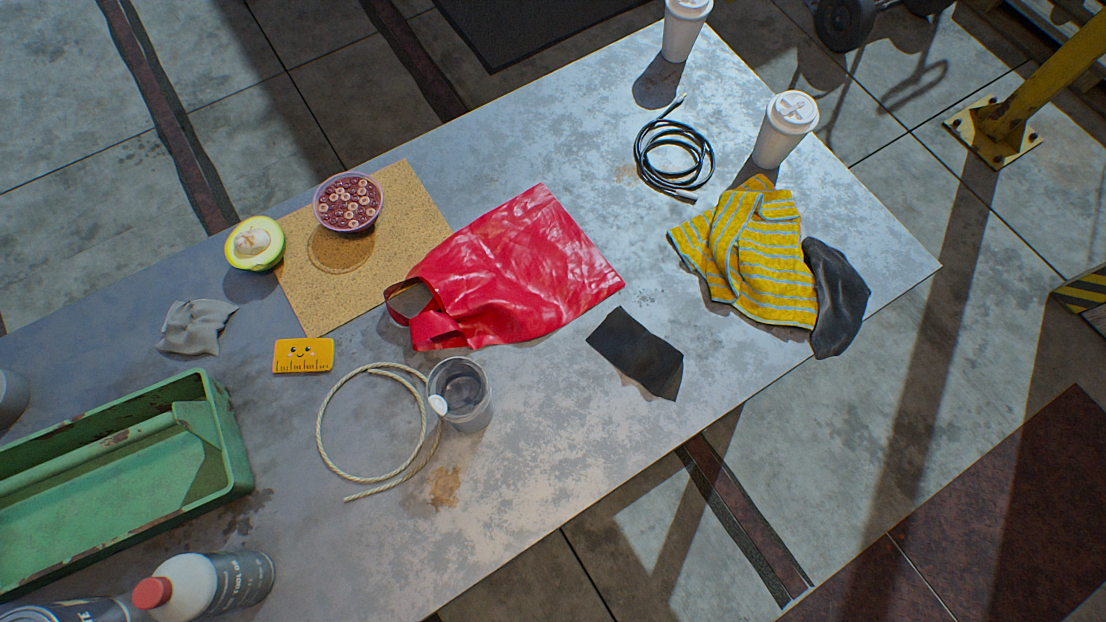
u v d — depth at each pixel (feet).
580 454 3.047
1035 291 6.565
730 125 3.865
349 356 3.229
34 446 2.815
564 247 3.480
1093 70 7.332
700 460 5.801
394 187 3.634
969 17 8.145
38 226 6.697
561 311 3.334
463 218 3.570
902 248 3.534
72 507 2.903
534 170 3.709
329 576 2.813
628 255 3.489
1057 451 5.885
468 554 2.859
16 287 6.408
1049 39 8.010
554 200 3.614
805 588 5.379
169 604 2.145
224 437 2.824
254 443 3.045
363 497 2.952
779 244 3.385
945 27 8.067
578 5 8.120
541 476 3.003
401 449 3.044
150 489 2.940
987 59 7.857
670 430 3.101
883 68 7.772
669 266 3.465
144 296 3.347
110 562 2.823
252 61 7.660
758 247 3.352
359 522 2.907
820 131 7.363
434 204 3.592
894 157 7.229
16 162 7.018
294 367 3.166
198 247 3.471
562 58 7.756
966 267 6.667
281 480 2.977
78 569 2.776
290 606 2.763
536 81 3.984
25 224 6.704
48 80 7.494
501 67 7.679
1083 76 7.457
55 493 2.927
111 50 7.697
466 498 2.955
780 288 3.303
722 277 3.378
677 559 5.467
